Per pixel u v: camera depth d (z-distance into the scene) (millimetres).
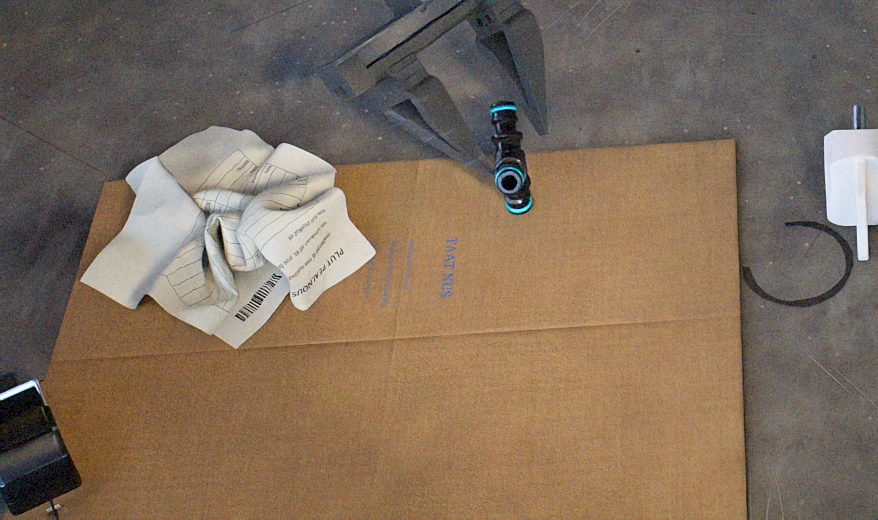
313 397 1122
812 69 1312
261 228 1154
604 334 1146
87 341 1162
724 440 1085
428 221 1220
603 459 1080
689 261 1185
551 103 1300
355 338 1153
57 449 1043
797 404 1106
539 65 1188
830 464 1075
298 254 1157
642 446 1085
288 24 1374
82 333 1167
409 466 1083
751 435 1092
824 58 1320
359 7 1384
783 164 1248
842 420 1097
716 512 1050
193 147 1273
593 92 1306
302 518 1061
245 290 1184
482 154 1165
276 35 1366
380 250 1204
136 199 1218
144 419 1116
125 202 1246
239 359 1146
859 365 1125
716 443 1084
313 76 1332
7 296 1198
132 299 1182
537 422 1101
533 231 1209
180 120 1307
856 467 1073
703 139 1268
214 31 1373
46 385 1107
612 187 1234
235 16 1384
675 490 1062
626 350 1136
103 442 1106
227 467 1089
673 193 1227
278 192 1183
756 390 1115
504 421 1102
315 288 1172
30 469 1038
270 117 1304
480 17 1192
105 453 1100
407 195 1238
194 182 1245
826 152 1177
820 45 1330
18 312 1187
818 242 1197
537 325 1153
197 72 1342
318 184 1200
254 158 1263
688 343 1137
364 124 1295
